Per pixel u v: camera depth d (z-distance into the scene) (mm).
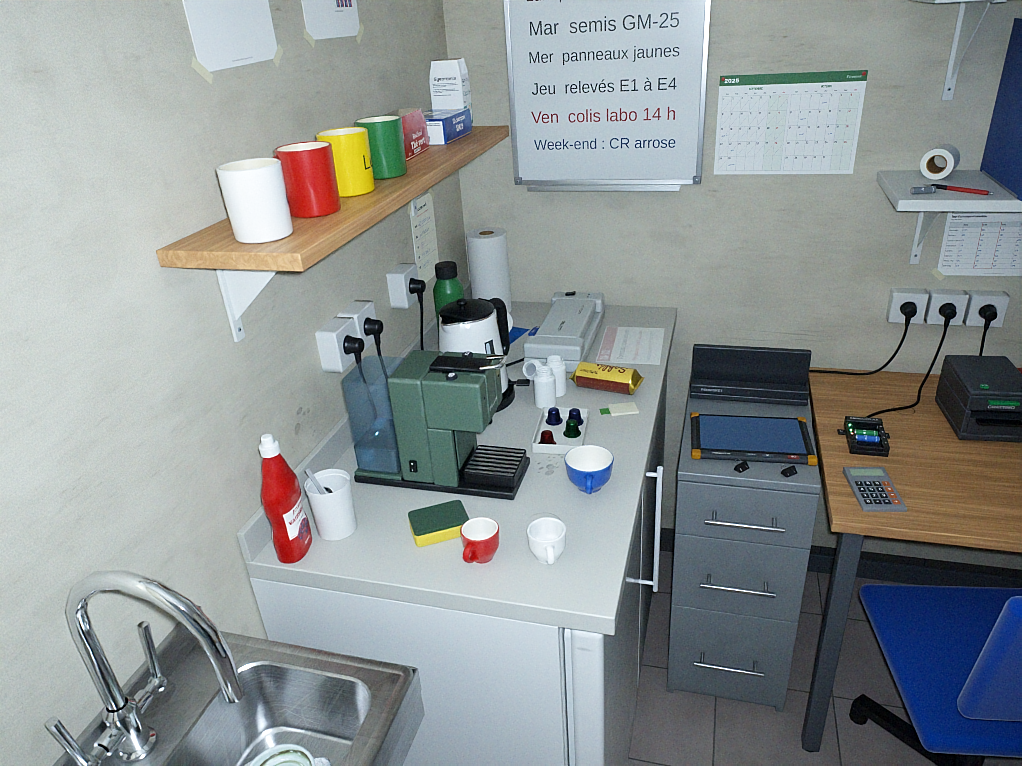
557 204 2037
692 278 2033
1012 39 1567
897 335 1957
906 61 1663
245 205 943
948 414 1736
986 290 1845
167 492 1038
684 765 1812
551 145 1952
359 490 1378
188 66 1017
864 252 1880
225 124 1101
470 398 1230
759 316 2033
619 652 1368
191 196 1042
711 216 1940
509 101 1925
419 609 1158
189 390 1067
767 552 1676
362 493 1369
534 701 1189
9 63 766
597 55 1818
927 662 1481
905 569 2276
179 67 1001
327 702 1059
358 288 1544
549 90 1887
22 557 823
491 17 1854
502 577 1145
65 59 830
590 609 1074
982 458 1608
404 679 1016
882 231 1845
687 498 1665
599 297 1973
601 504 1292
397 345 1754
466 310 1543
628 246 2039
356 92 1476
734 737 1870
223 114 1095
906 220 1819
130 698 925
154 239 980
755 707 1943
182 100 1011
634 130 1878
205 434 1108
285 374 1304
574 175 1973
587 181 1967
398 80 1656
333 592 1195
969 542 1397
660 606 2284
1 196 768
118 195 916
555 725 1203
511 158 2010
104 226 899
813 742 1795
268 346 1248
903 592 1652
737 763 1807
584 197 2007
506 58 1891
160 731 968
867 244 1869
